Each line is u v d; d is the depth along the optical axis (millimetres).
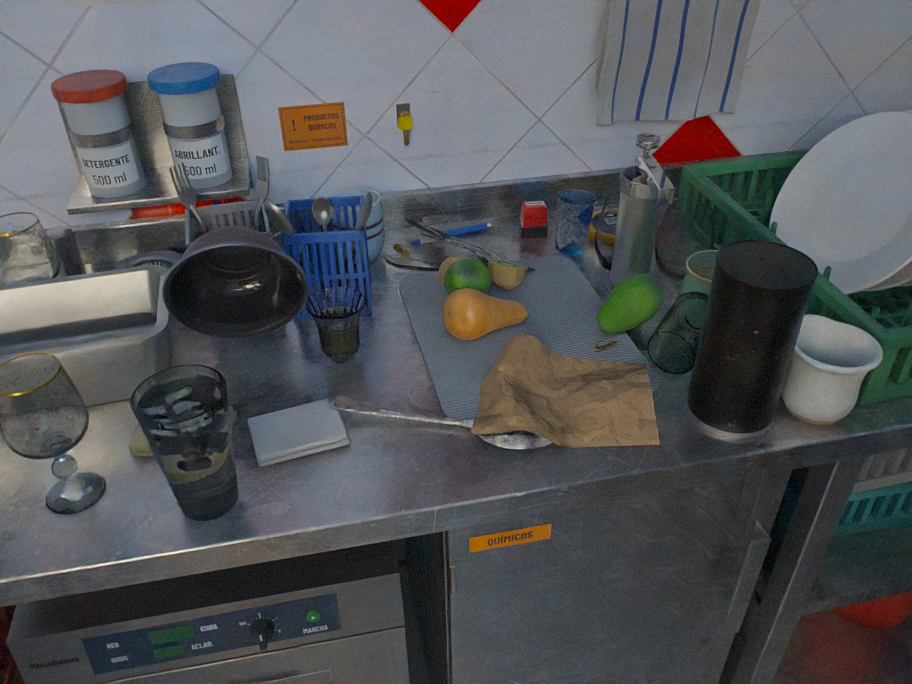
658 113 1218
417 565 1388
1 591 749
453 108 1229
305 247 1022
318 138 1209
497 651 1060
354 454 873
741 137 1366
